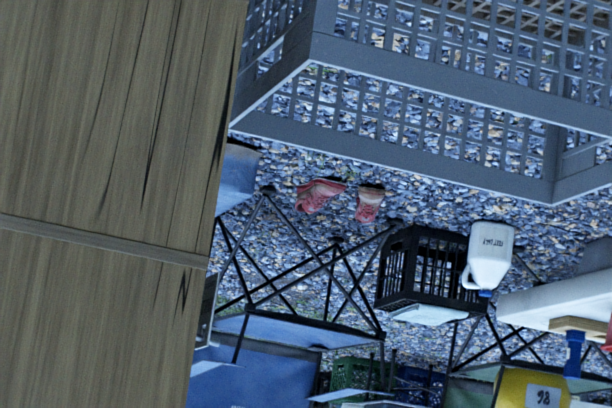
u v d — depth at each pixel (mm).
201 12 1705
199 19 1703
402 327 7425
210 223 1662
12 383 1544
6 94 1600
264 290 6938
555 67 1907
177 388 1612
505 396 5349
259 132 2149
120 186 1630
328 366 9316
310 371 5431
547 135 2326
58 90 1623
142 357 1603
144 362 1603
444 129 2263
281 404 5407
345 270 6142
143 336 1608
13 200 1581
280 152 4450
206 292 1780
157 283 1625
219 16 1713
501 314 2587
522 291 2530
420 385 8868
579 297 2336
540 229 4948
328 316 7412
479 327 7116
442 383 8935
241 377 5345
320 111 4000
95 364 1582
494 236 4896
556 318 2512
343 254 4956
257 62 2034
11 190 1582
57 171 1606
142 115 1655
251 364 5354
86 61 1641
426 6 1855
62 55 1632
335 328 4908
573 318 2472
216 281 1749
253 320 5198
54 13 1638
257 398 5371
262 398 5379
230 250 5103
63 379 1566
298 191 4793
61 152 1611
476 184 2263
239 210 5311
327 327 4889
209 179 1671
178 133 1667
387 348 8258
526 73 3452
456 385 5635
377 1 2261
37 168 1598
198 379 5270
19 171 1590
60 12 1640
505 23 2330
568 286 2377
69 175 1610
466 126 2278
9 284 1563
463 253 5457
